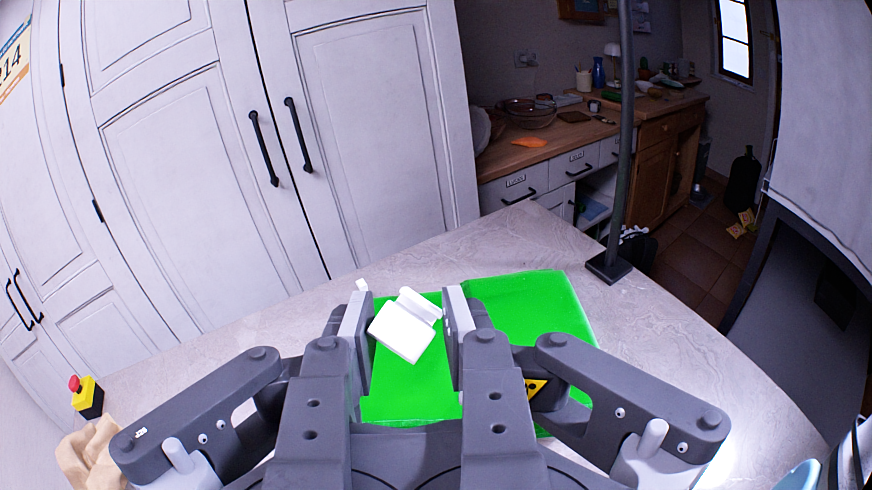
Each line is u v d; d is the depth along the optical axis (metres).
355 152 0.666
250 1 0.427
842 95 0.211
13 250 0.283
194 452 0.054
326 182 0.661
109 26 0.292
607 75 1.746
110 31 0.299
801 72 0.335
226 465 0.062
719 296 1.416
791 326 0.864
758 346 0.887
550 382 0.084
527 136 1.169
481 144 1.068
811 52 0.263
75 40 0.248
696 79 1.952
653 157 1.493
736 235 1.723
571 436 0.076
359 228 0.752
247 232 0.626
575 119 1.235
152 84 0.404
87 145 0.367
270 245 0.667
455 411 0.320
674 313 0.427
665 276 1.632
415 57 0.628
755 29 1.257
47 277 0.378
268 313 0.564
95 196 0.414
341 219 0.718
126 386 0.432
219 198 0.568
